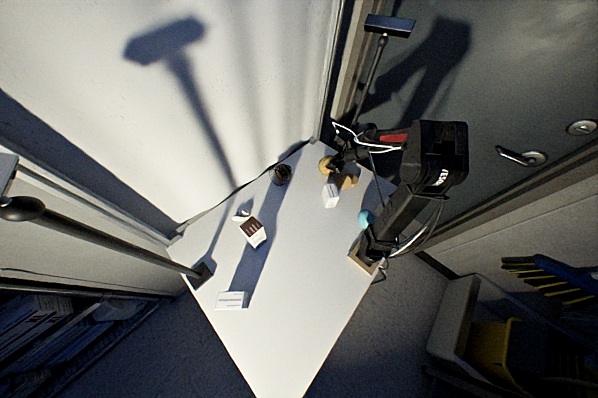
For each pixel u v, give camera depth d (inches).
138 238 28.23
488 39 25.56
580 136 25.06
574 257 30.78
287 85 23.63
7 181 6.31
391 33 18.12
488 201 36.44
